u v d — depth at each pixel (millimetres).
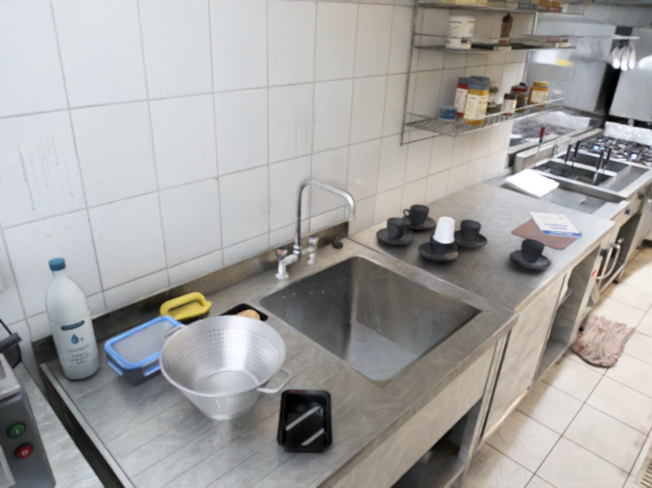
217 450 1046
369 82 1850
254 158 1581
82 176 1206
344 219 1989
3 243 1127
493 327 1499
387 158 2102
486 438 1996
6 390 761
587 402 2439
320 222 1930
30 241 1169
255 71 1466
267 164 1629
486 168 2837
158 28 1213
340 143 1853
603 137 4061
